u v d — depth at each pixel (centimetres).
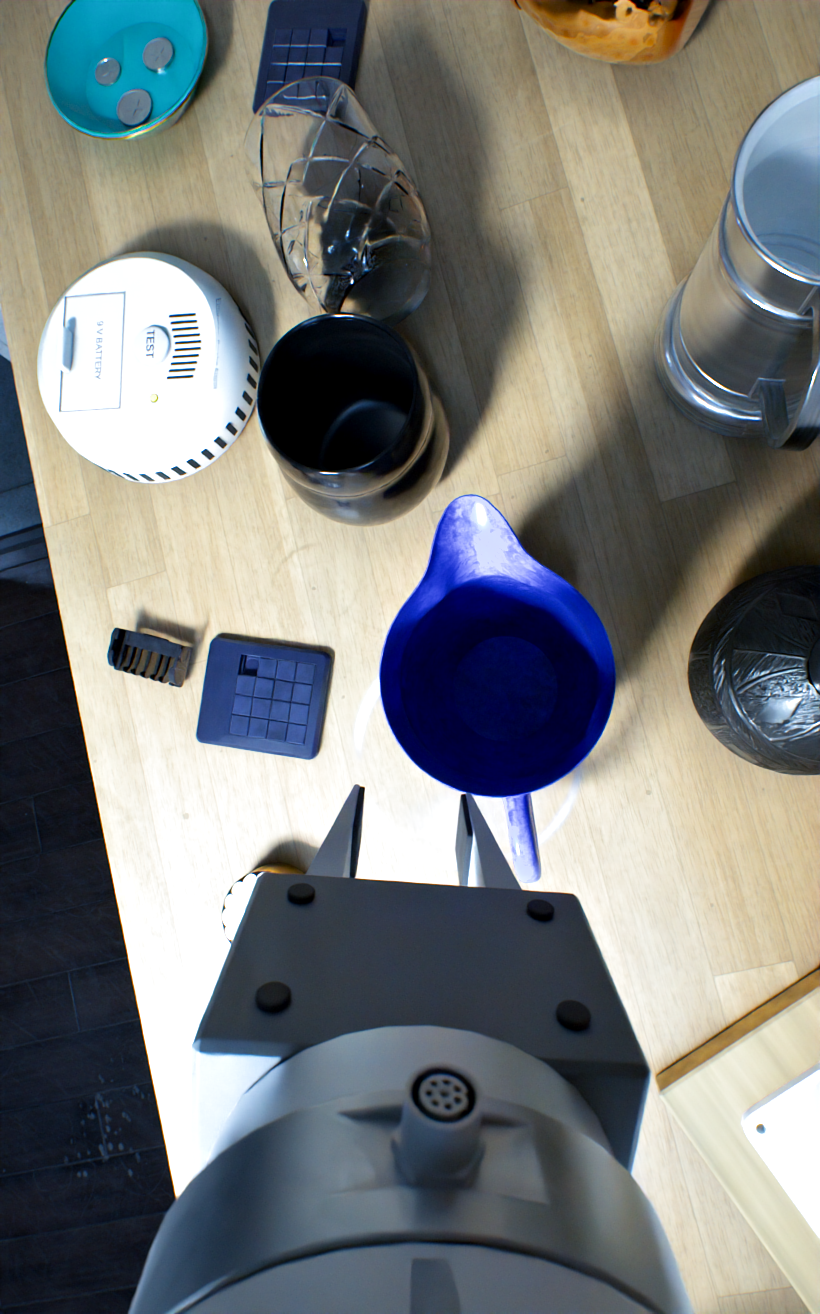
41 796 152.1
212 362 39.2
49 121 46.4
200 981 41.1
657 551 39.0
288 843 40.9
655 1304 7.8
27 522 157.0
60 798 151.5
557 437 40.2
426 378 33.3
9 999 150.2
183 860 41.8
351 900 15.3
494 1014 12.3
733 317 31.4
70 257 45.5
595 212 40.7
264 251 43.6
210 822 41.7
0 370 160.5
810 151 30.6
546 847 38.8
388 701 28.9
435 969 13.3
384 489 35.0
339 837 21.2
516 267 41.2
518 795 27.3
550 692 39.0
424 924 14.7
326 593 41.6
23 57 47.0
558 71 41.6
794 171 31.8
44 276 45.7
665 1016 37.4
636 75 40.9
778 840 37.1
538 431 40.4
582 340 40.3
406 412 40.9
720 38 40.3
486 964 13.6
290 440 39.4
